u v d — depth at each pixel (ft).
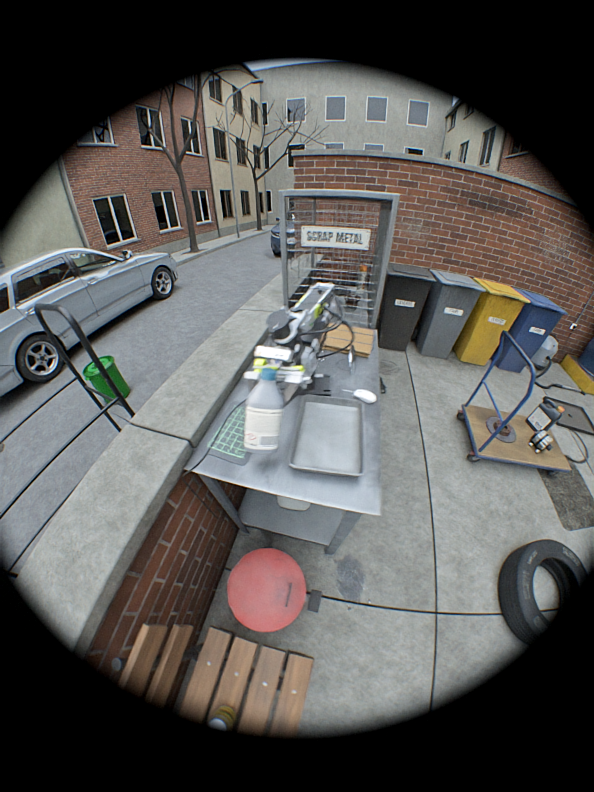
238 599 2.358
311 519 3.726
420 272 6.858
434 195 6.189
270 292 5.168
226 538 3.644
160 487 1.826
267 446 2.006
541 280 6.704
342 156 6.074
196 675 1.685
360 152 5.825
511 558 3.238
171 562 2.155
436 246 7.321
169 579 2.121
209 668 1.756
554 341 7.163
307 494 1.982
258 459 2.244
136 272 11.034
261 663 1.835
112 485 1.784
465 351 8.031
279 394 1.873
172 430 2.256
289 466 2.187
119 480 1.824
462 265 7.470
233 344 3.461
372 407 2.744
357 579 3.554
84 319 8.839
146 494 1.749
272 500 3.975
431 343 8.174
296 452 2.280
